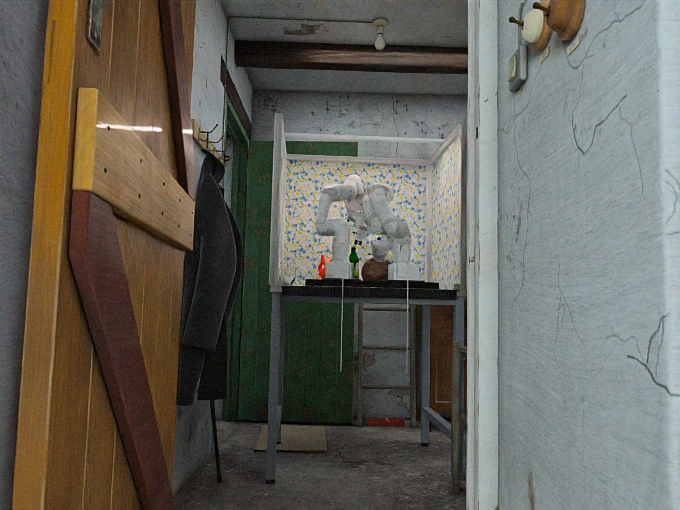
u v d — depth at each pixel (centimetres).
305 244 325.5
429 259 327.0
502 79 127.0
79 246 56.3
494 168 128.6
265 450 296.1
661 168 65.1
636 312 69.4
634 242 70.3
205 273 223.2
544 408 97.8
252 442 315.6
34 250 54.6
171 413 115.5
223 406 372.6
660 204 65.0
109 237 63.8
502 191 124.9
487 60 130.8
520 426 109.6
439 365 353.6
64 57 56.5
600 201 79.4
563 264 91.5
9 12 69.6
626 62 73.4
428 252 326.8
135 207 74.0
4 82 69.0
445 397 351.8
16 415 73.2
